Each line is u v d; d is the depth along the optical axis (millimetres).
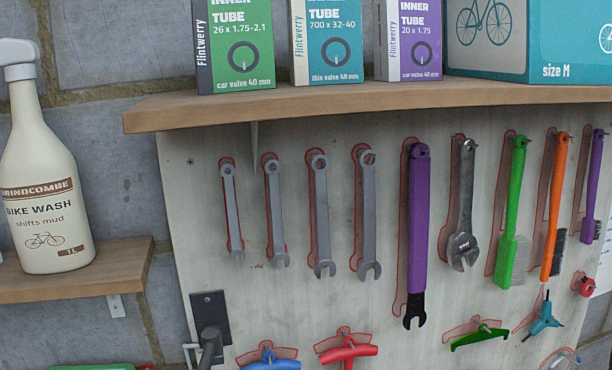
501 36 446
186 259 547
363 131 554
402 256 625
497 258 644
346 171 564
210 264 557
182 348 629
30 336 563
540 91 395
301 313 612
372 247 569
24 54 395
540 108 613
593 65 423
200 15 381
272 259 539
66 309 566
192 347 579
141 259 490
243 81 411
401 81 451
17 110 404
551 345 798
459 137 591
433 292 662
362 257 608
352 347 593
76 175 457
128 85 504
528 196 656
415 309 611
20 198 416
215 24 387
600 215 721
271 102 336
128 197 544
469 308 694
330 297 616
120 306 577
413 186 555
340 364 660
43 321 562
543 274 659
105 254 504
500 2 435
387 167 577
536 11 390
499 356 759
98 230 546
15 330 554
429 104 369
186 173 515
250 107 333
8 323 548
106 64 490
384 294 638
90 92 494
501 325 731
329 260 559
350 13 416
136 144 528
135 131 317
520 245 618
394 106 362
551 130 631
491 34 464
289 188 552
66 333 576
